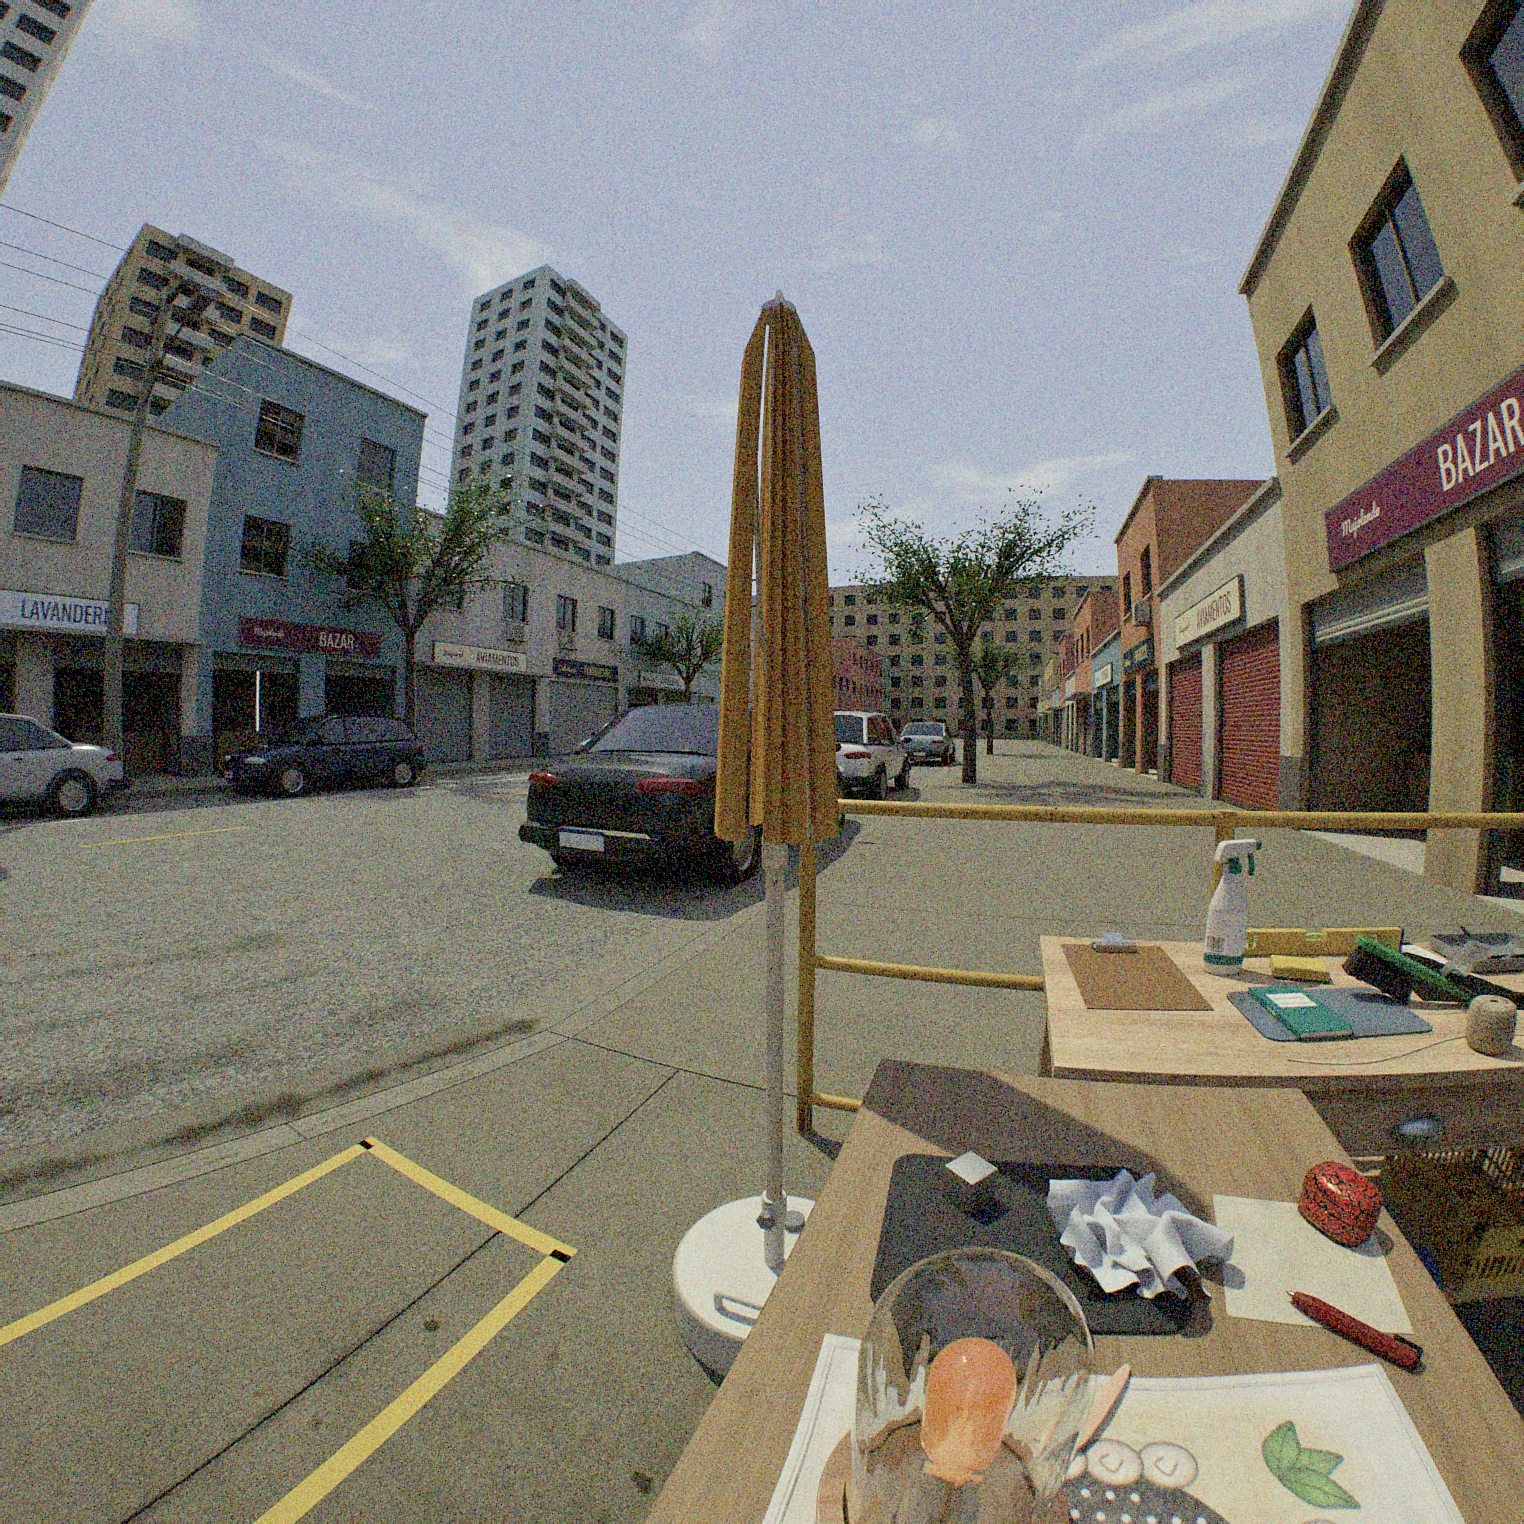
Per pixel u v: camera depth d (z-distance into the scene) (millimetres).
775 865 984
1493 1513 115
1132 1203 468
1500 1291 524
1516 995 668
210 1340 695
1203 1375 293
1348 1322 283
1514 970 767
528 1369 841
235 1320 760
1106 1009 935
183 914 3008
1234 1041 770
